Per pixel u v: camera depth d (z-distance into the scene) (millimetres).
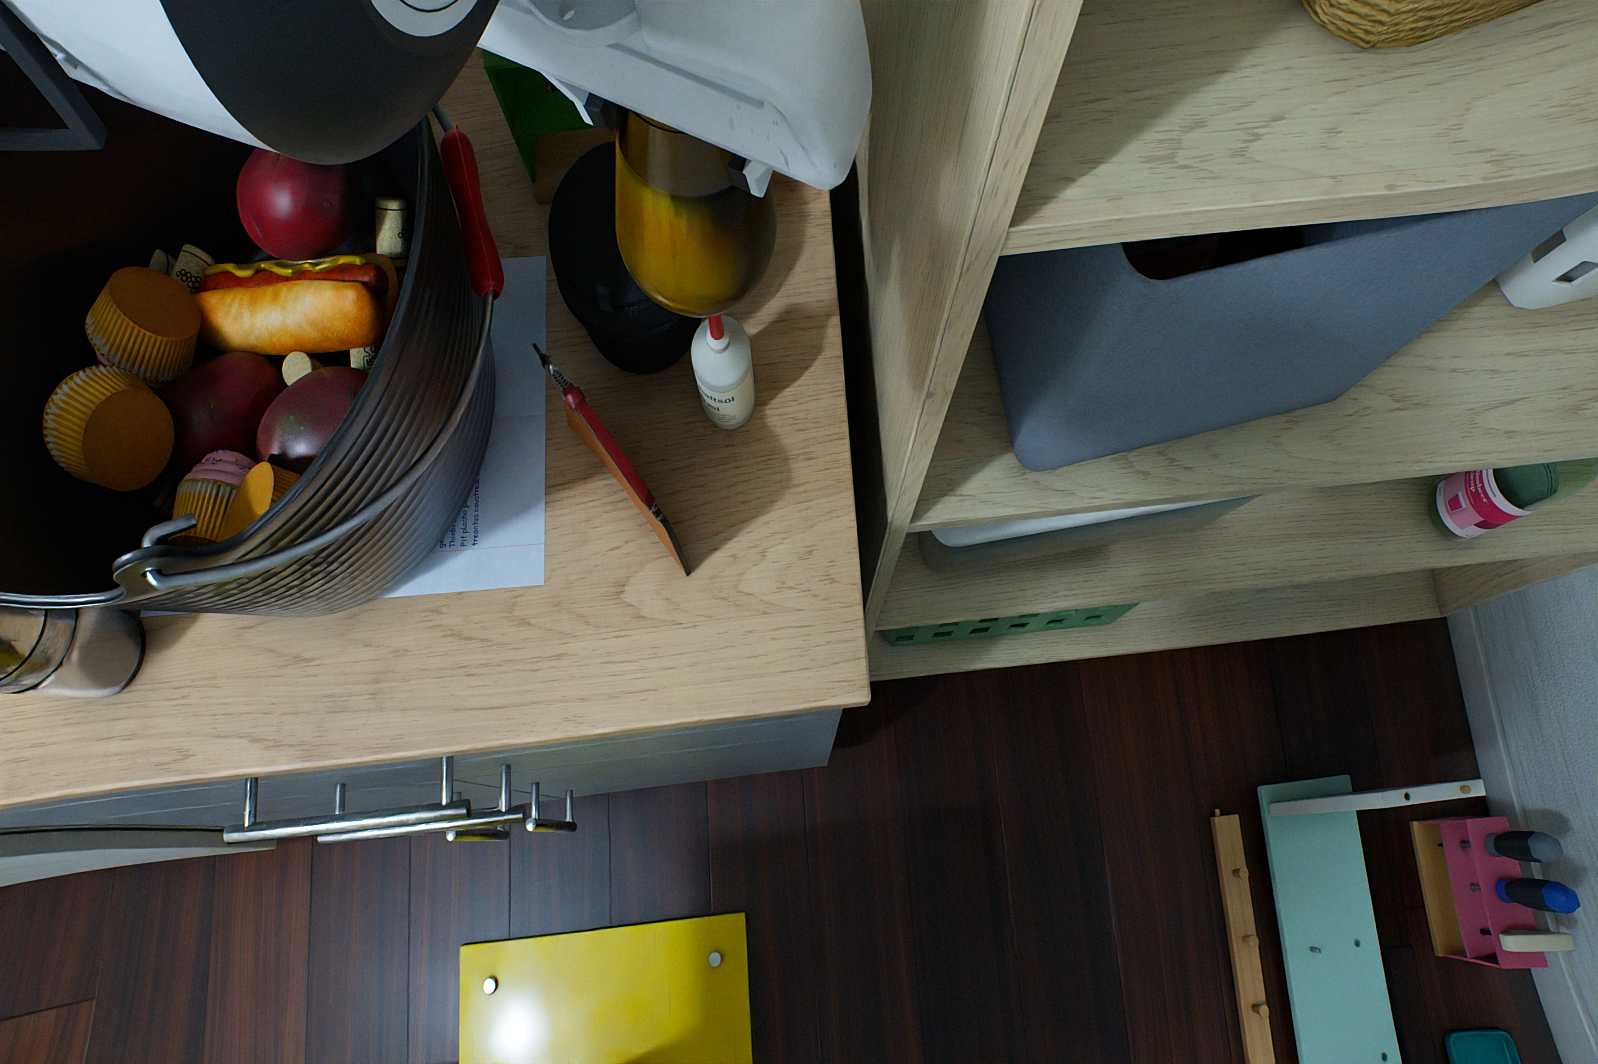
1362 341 626
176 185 642
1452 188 382
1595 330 764
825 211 726
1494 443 744
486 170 732
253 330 636
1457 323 766
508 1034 1382
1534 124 387
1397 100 389
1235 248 775
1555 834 1364
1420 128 387
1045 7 272
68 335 606
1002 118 313
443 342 531
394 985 1408
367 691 645
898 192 546
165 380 620
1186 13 398
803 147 342
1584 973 1351
